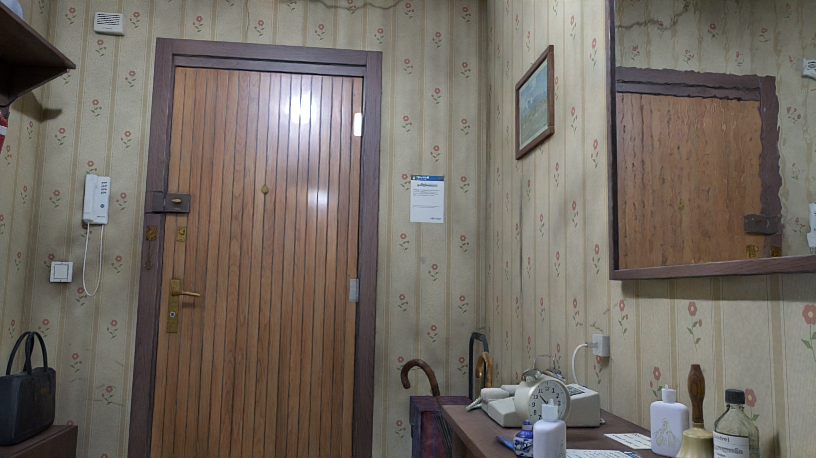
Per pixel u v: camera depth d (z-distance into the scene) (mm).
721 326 955
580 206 1545
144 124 2478
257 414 2405
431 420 2077
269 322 2449
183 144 2487
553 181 1753
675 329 1086
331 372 2453
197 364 2401
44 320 2356
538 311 1850
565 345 1618
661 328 1134
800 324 790
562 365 1635
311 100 2564
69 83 2463
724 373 944
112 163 2447
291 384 2431
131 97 2484
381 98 2597
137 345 2370
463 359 2515
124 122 2470
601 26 1451
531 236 1943
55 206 2406
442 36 2656
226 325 2428
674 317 1091
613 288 1341
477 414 1279
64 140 2437
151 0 2535
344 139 2561
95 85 2473
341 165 2548
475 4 2689
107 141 2454
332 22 2609
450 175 2593
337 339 2469
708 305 991
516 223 2118
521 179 2072
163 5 2538
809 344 774
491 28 2592
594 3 1497
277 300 2460
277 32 2579
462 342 2522
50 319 2359
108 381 2357
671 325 1100
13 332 2273
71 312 2370
